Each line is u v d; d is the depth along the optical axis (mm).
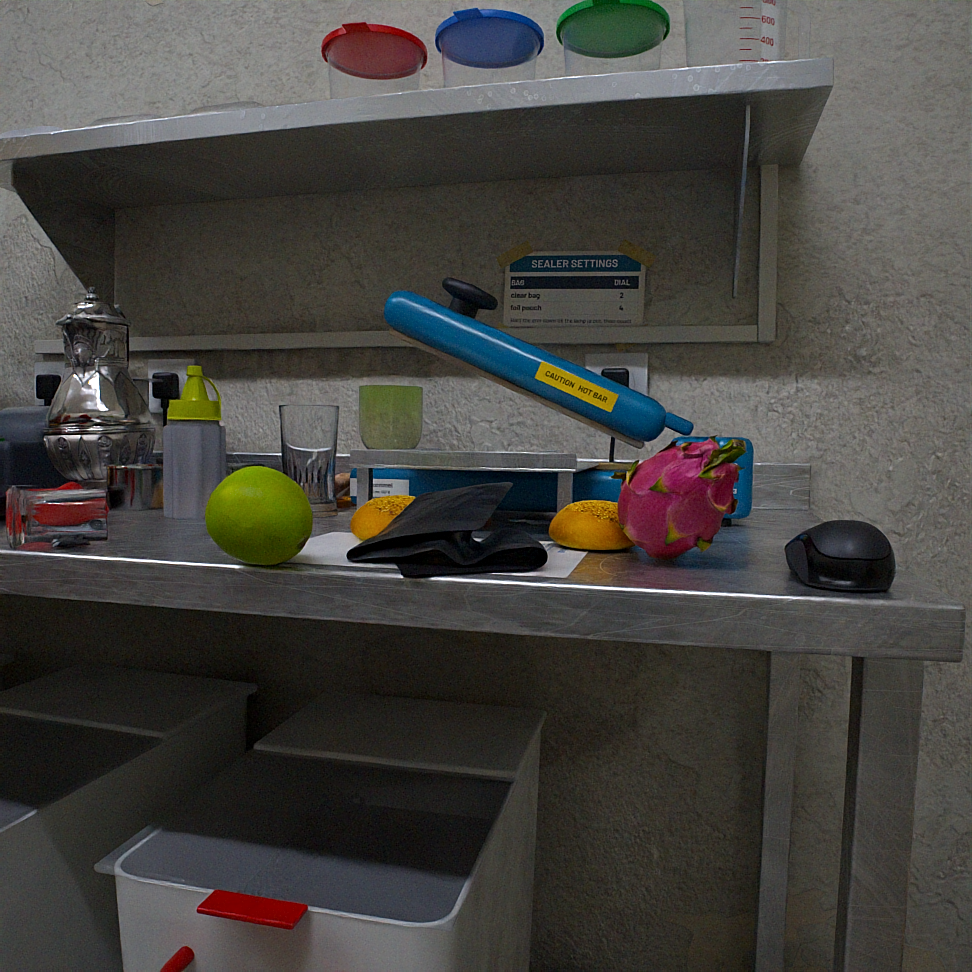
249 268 1195
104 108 1242
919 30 964
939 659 445
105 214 1219
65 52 1255
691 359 1051
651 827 1094
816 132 1000
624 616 486
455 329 881
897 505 1000
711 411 1048
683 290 1049
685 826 1083
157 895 628
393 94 876
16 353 1304
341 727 949
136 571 566
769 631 466
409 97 872
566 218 1080
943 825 1004
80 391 957
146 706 1005
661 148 956
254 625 1223
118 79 1233
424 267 1130
